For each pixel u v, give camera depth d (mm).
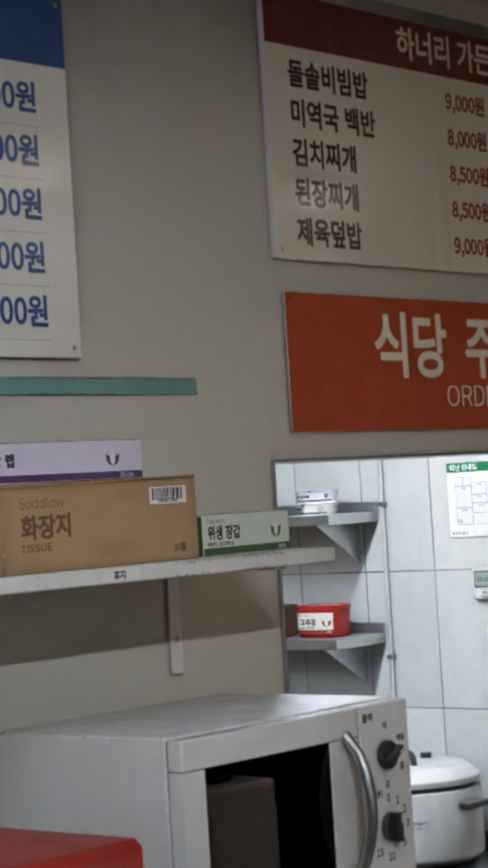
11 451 2600
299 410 3261
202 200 3127
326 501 6184
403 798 2774
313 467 6399
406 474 6178
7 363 2800
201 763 2474
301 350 3275
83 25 2955
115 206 2981
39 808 2601
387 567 6214
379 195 3449
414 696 6172
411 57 3545
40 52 2866
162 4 3087
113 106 2991
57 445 2653
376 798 2660
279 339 3245
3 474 2589
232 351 3157
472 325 3645
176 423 3050
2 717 2752
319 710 2693
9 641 2770
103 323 2947
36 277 2832
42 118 2861
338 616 6159
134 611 2957
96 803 2538
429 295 3563
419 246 3527
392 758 2728
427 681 6142
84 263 2925
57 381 2864
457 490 6057
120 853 2219
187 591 3045
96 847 2206
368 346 3409
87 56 2957
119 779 2513
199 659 3055
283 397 3243
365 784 2659
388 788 2750
